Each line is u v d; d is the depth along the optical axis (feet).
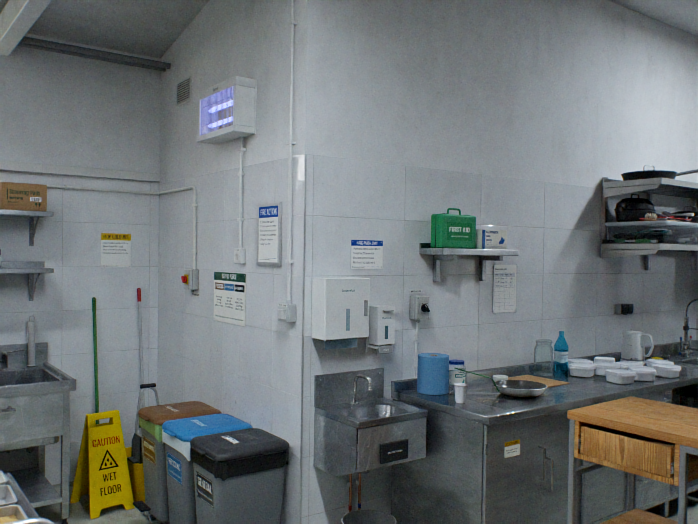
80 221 15.156
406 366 12.278
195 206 14.303
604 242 15.580
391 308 11.587
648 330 17.012
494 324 13.637
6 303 14.314
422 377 11.792
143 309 16.054
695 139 18.157
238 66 12.831
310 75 10.919
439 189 12.645
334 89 11.203
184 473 11.494
